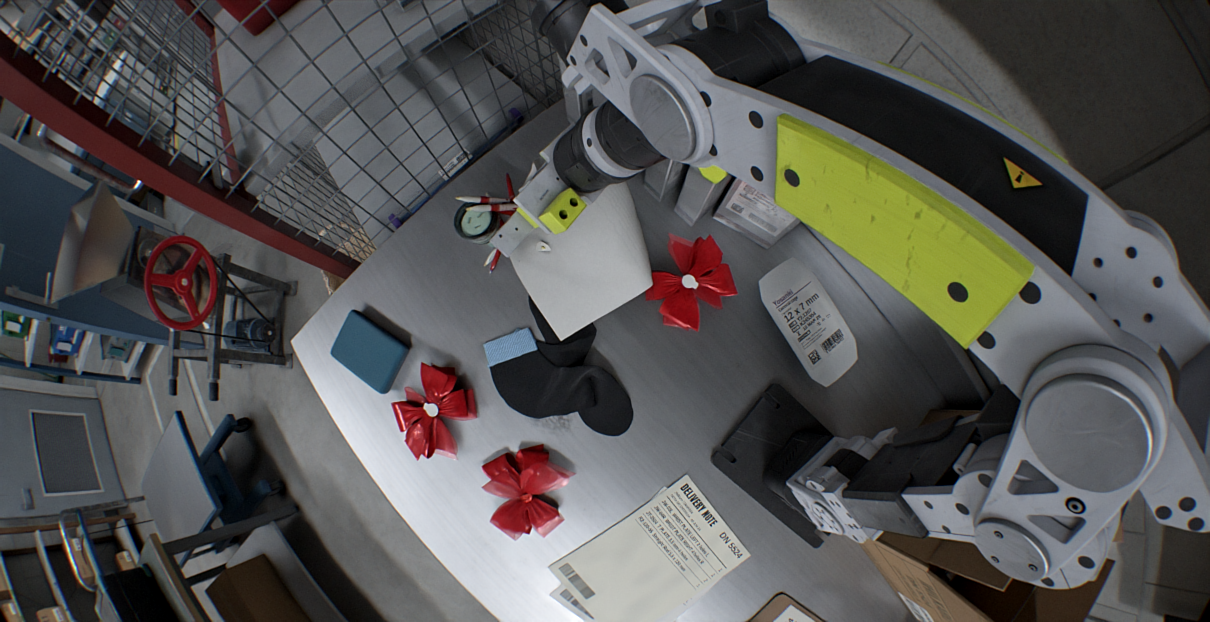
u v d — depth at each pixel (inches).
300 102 15.18
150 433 49.79
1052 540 2.01
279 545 39.77
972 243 2.43
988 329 2.78
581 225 17.06
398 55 15.86
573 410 16.91
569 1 7.15
